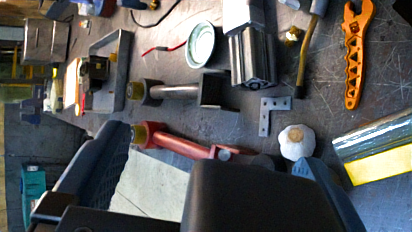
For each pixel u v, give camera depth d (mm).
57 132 4294
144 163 2900
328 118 373
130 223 66
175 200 2487
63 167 4544
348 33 316
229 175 52
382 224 328
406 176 296
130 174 3201
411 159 282
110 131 113
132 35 846
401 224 307
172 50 669
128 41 854
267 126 460
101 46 1068
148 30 759
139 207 3081
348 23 312
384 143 292
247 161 513
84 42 1294
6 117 3821
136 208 3145
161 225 68
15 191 4277
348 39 318
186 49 584
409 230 300
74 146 4512
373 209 336
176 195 2467
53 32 1493
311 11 341
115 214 68
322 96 375
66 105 1549
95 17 1145
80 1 1010
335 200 103
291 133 382
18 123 3943
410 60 268
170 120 707
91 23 1195
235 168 54
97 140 106
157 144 700
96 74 1007
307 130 376
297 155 382
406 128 263
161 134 677
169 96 635
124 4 717
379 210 330
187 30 611
